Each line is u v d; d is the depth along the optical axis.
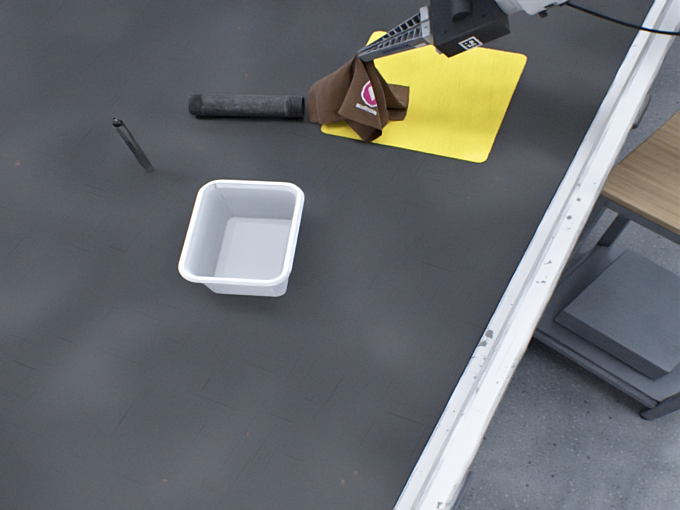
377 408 0.900
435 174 1.075
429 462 0.863
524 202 1.040
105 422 0.913
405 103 1.140
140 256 1.035
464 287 0.978
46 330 0.984
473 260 0.998
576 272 1.863
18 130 1.171
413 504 0.757
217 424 0.903
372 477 0.858
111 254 1.040
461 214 1.037
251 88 1.185
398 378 0.918
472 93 1.147
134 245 1.045
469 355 0.928
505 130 1.108
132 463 0.885
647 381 1.707
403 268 0.998
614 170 1.099
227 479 0.868
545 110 1.123
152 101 1.184
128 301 0.999
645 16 1.212
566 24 1.213
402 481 0.854
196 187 1.090
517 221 1.025
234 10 1.282
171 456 0.886
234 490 0.861
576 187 0.764
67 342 0.973
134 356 0.957
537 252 0.998
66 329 0.983
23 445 0.905
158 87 1.199
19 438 0.910
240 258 1.020
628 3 1.229
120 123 0.985
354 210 1.052
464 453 0.630
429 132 1.113
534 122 1.113
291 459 0.875
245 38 1.245
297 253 1.021
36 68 1.240
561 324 1.787
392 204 1.053
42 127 1.171
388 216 1.043
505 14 0.888
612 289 1.727
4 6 1.326
